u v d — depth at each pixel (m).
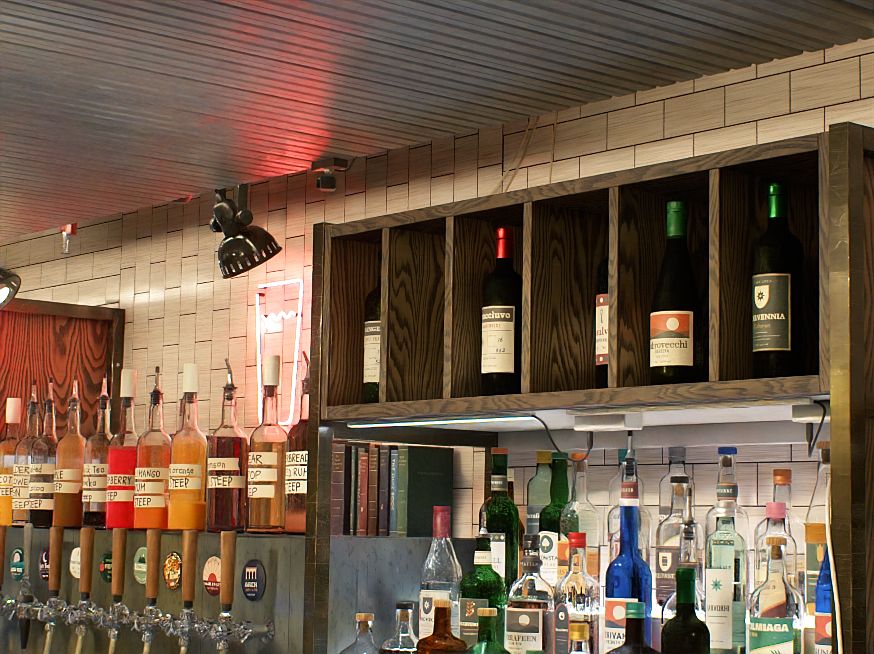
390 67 2.691
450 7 2.372
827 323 2.542
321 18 2.435
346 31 2.497
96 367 4.931
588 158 3.632
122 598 3.781
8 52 2.654
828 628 2.736
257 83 2.810
